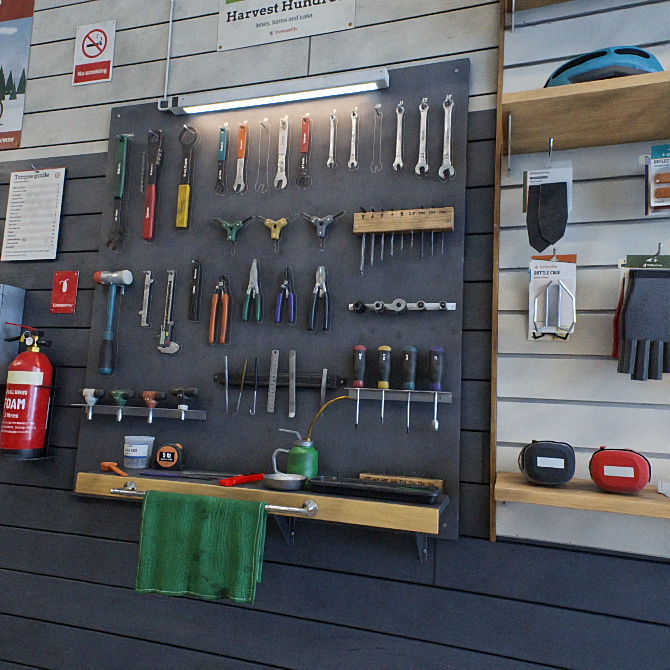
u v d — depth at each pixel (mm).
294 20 1550
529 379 1226
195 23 1659
